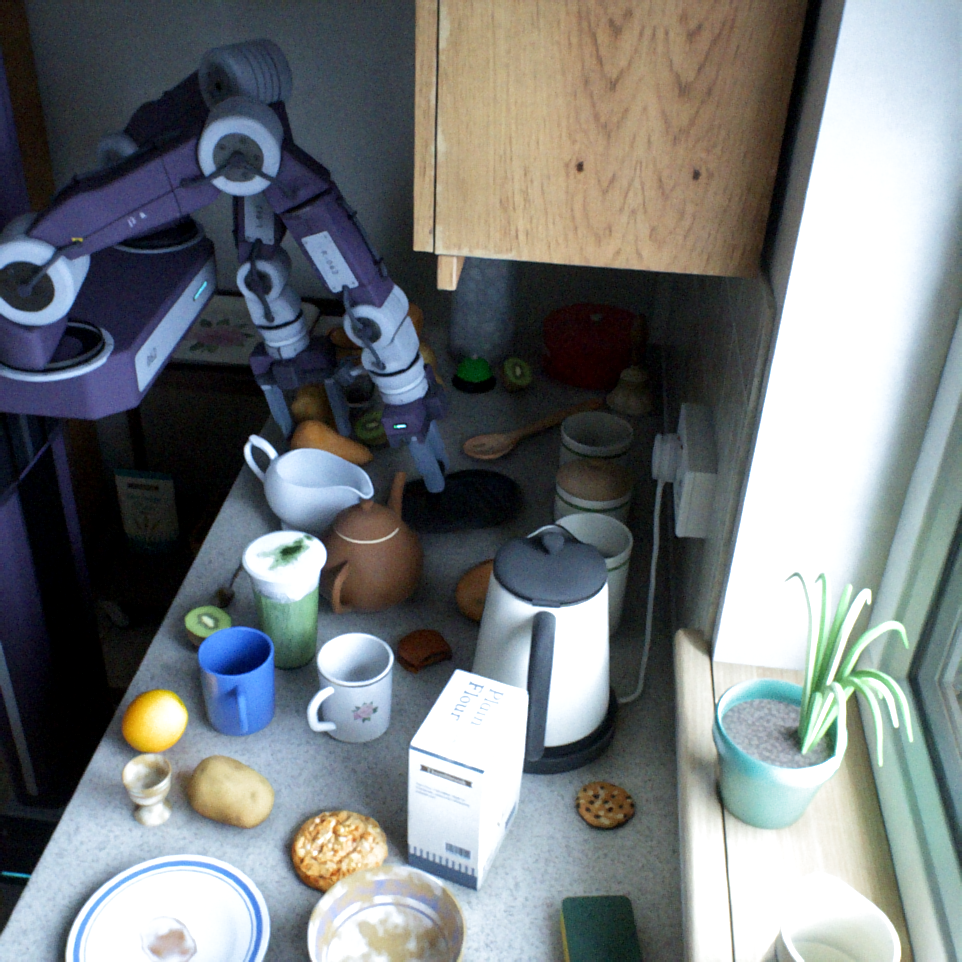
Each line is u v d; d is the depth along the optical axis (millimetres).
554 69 959
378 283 1386
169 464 3049
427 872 1148
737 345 1149
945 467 946
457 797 1070
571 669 1206
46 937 1077
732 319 1205
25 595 1776
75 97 2536
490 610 1218
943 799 929
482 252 1055
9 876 2014
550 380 1988
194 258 1661
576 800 1222
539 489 1713
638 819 1212
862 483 1033
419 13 949
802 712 977
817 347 967
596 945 1052
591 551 1226
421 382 1472
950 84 842
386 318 1389
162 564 2796
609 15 931
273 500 1565
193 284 1635
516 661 1206
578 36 943
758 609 1124
